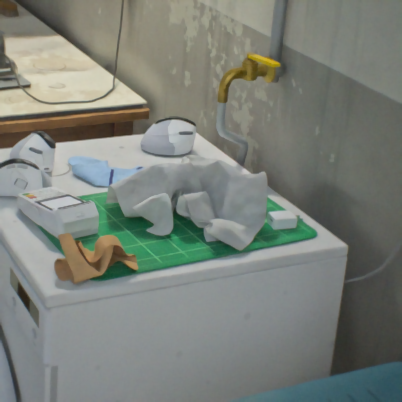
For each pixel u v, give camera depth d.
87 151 2.063
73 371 1.574
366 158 1.775
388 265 1.748
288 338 1.742
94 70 2.774
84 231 1.683
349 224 1.842
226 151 2.246
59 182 1.905
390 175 1.718
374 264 1.785
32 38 3.046
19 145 1.966
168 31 2.456
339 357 1.916
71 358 1.563
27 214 1.740
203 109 2.328
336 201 1.873
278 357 1.749
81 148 2.077
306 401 1.260
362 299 1.829
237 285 1.651
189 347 1.656
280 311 1.712
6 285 1.696
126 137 2.151
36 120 2.427
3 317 1.750
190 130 2.071
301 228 1.768
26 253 1.630
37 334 1.558
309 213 1.961
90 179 1.902
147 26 2.565
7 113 2.406
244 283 1.655
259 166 2.120
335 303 1.759
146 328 1.604
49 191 1.783
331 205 1.889
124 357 1.606
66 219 1.659
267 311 1.699
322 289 1.734
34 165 1.823
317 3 1.865
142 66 2.619
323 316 1.758
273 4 2.005
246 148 2.077
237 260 1.649
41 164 1.931
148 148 2.065
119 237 1.694
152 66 2.562
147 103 2.614
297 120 1.967
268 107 2.062
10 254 1.674
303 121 1.948
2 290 1.723
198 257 1.642
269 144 2.073
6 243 1.677
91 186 1.897
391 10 1.671
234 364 1.711
